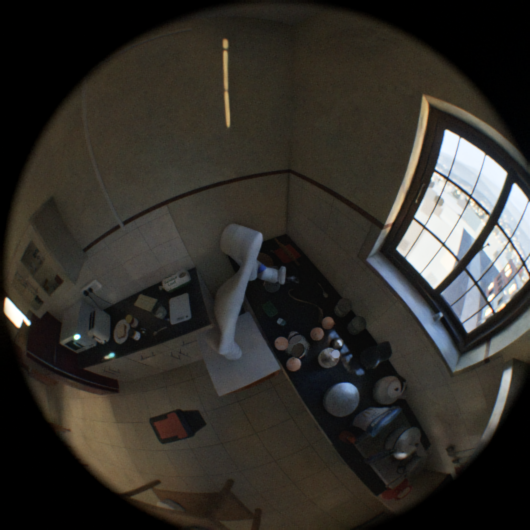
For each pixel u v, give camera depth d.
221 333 0.520
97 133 0.212
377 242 0.684
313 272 1.226
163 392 1.193
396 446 0.289
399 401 0.631
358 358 0.803
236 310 0.496
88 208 0.448
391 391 0.549
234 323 0.530
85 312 0.679
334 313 1.006
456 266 0.390
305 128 0.701
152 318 0.941
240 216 1.155
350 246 0.837
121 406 0.872
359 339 0.880
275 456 0.851
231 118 0.606
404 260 0.664
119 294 0.962
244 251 0.402
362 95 0.311
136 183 0.591
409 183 0.453
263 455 0.858
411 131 0.266
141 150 0.479
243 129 0.690
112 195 0.529
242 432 1.032
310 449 0.894
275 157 0.923
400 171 0.405
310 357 0.830
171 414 0.751
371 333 0.883
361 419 0.492
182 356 1.203
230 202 1.031
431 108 0.158
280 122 0.733
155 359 1.021
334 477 0.582
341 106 0.430
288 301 1.068
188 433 0.687
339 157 0.632
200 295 1.087
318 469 0.699
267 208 1.218
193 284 1.147
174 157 0.625
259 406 1.236
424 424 0.404
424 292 0.581
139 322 0.906
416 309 0.558
